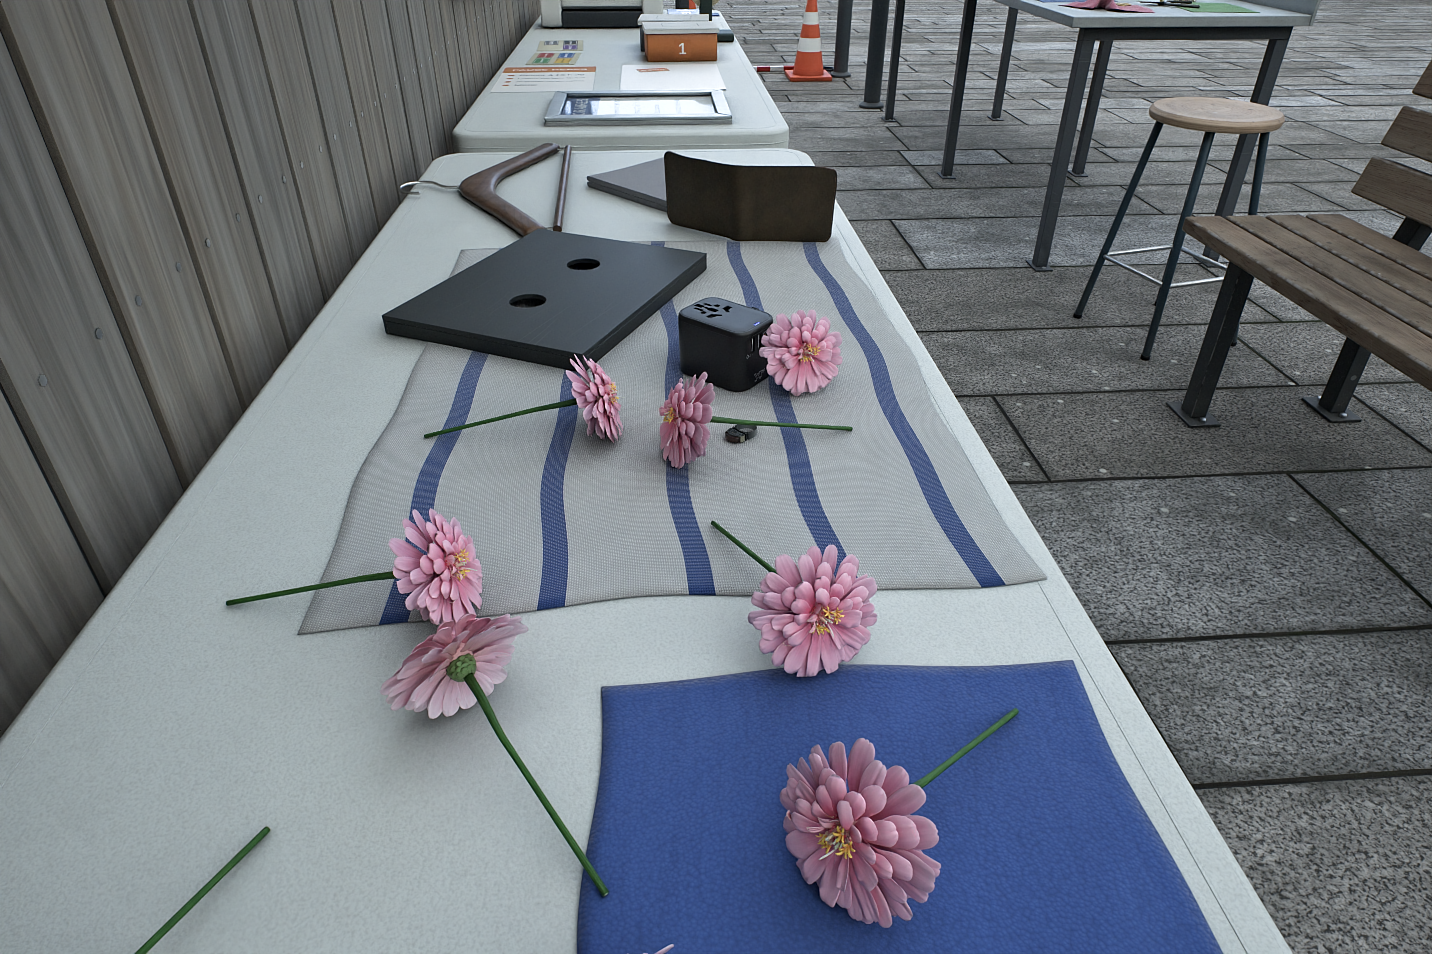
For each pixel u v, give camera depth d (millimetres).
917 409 741
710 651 510
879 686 486
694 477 657
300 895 386
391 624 527
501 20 2317
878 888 362
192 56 740
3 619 507
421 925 376
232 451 686
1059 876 394
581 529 603
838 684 487
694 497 636
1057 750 451
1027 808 423
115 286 623
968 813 421
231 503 629
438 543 499
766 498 635
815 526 607
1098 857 401
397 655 506
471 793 430
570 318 847
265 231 867
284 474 660
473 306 871
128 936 371
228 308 786
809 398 758
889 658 506
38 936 371
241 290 812
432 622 500
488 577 561
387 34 1297
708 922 376
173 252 700
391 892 388
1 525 508
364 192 1168
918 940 370
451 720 467
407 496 634
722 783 434
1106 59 3800
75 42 590
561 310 863
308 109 987
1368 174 2085
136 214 652
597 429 670
